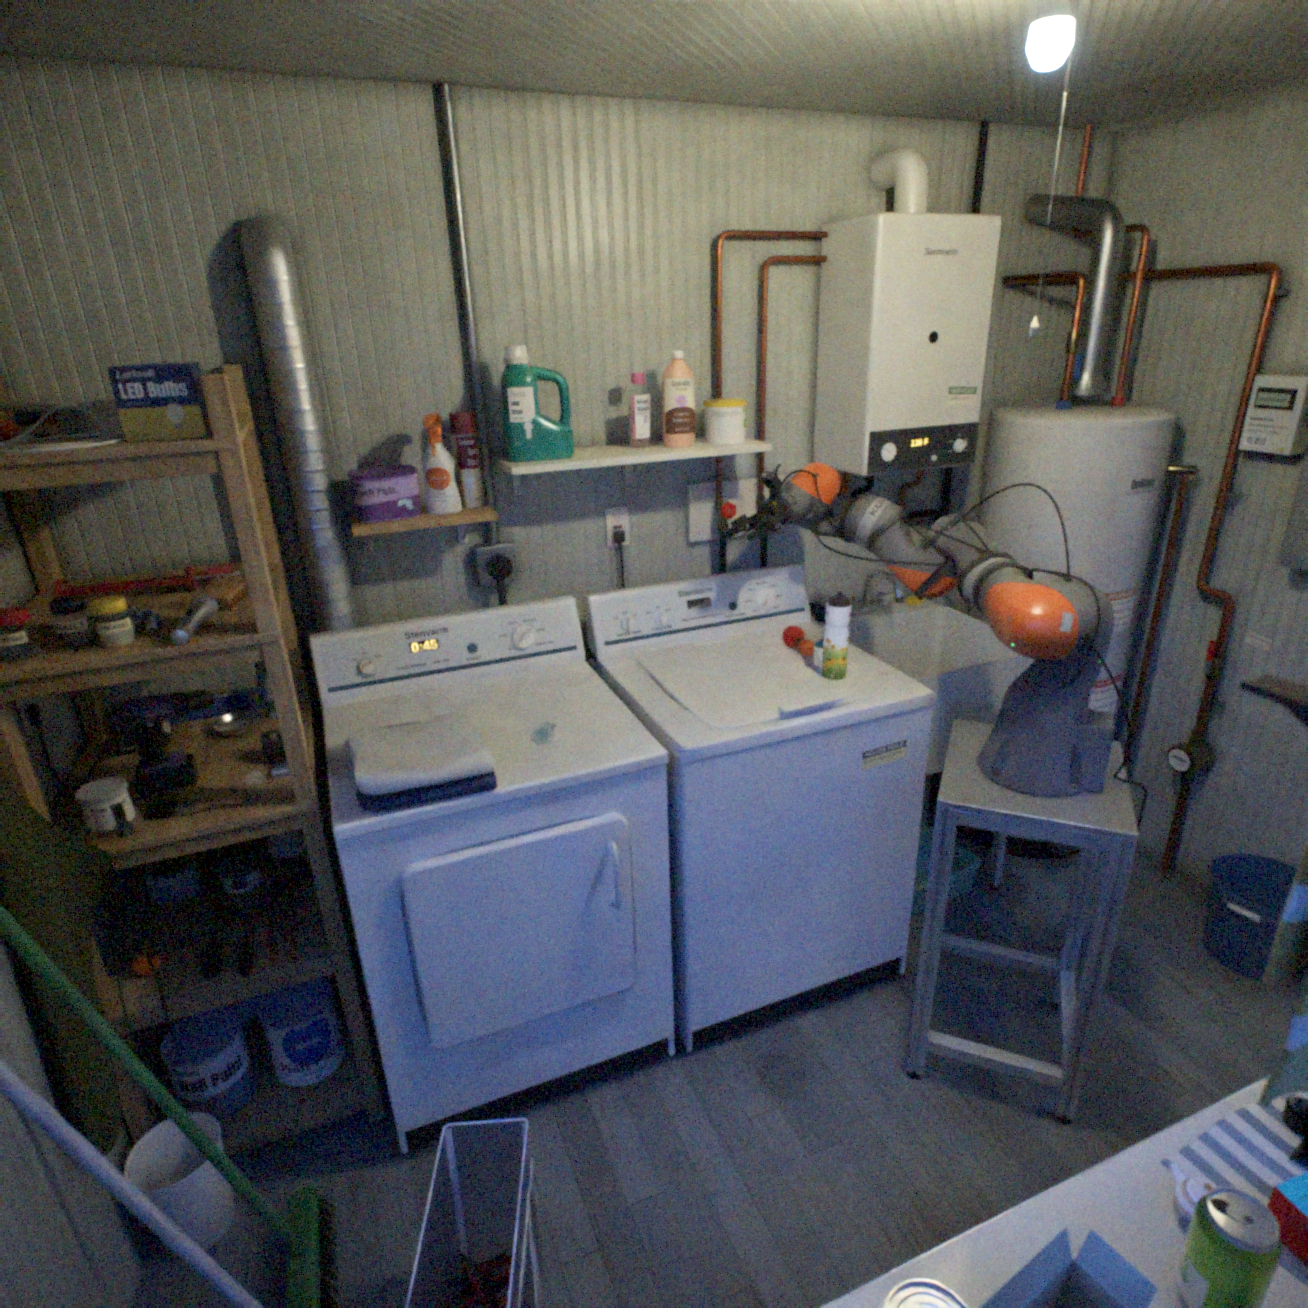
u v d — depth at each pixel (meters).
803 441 2.512
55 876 1.452
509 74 1.786
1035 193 2.530
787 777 1.936
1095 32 1.632
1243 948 2.334
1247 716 2.503
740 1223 1.760
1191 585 2.596
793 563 2.508
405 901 1.646
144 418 1.387
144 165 1.699
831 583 2.734
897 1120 1.974
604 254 2.106
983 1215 1.761
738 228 2.215
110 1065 1.574
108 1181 1.133
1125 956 2.450
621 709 1.979
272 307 1.782
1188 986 2.335
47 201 1.661
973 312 2.272
